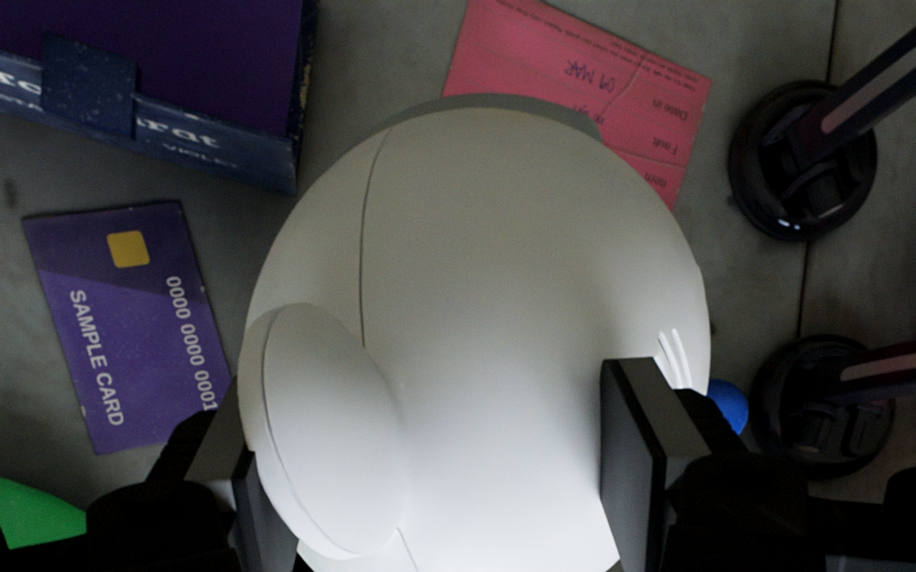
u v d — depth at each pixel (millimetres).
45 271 362
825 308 426
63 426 362
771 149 407
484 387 134
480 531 137
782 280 422
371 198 147
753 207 411
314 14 378
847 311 428
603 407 138
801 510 92
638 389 124
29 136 364
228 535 102
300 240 152
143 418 366
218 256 375
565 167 151
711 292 416
